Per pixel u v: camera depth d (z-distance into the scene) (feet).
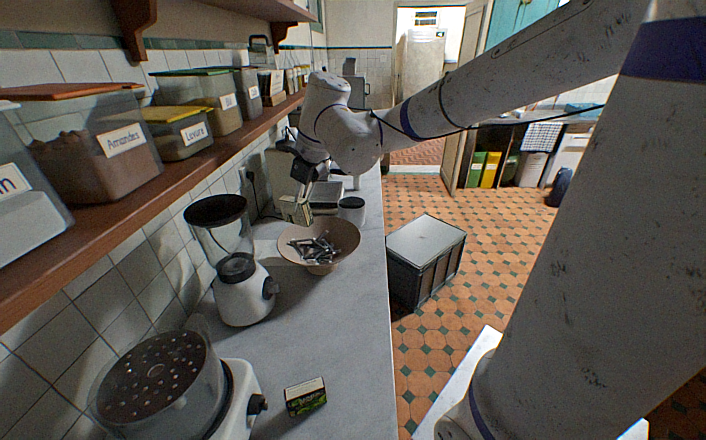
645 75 0.512
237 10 3.399
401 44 18.161
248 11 3.495
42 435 1.518
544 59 1.054
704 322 0.553
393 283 6.531
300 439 1.872
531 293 0.863
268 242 3.798
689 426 4.397
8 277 0.818
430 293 6.620
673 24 0.466
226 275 2.401
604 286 0.634
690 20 0.442
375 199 4.859
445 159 12.320
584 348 0.717
